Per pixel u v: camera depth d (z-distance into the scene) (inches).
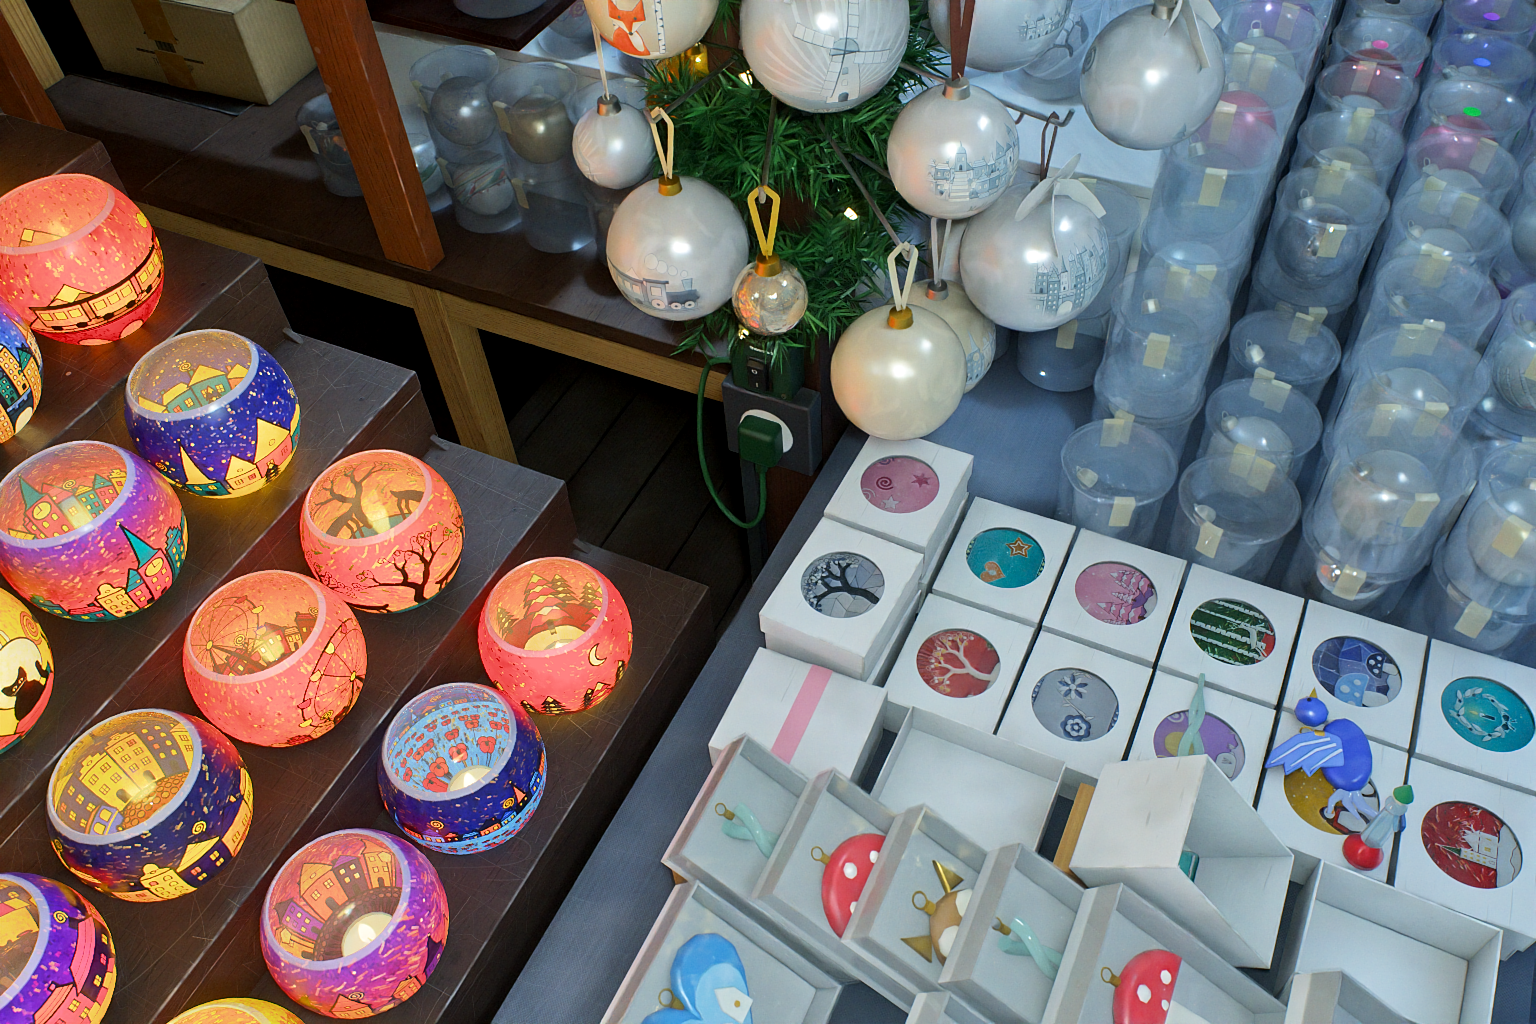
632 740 36.67
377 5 43.92
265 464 32.89
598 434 94.70
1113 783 30.98
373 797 33.41
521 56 49.40
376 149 47.37
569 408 96.73
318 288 69.28
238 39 58.23
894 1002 30.50
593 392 97.78
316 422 35.91
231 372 34.96
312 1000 28.18
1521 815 31.68
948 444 43.63
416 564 32.69
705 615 39.19
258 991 30.96
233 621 32.56
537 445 94.26
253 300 36.69
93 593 29.46
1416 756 33.12
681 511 89.21
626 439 94.23
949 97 27.81
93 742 29.20
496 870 32.77
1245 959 29.39
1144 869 28.43
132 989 28.19
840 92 27.41
